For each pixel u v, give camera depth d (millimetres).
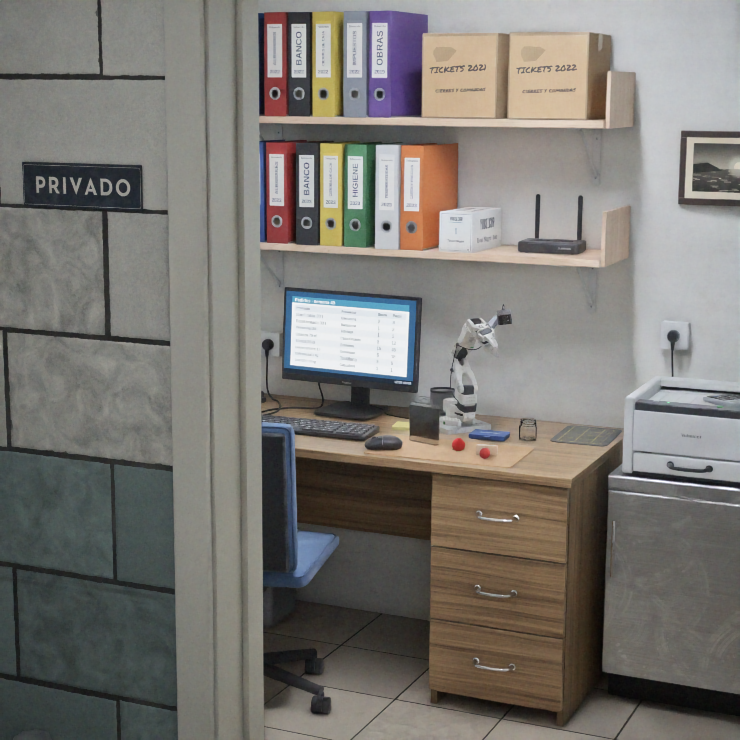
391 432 4665
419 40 4726
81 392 2397
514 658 4299
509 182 4766
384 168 4604
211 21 2198
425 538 5051
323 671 4694
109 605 2446
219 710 2394
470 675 4366
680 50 4480
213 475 2321
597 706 4440
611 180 4631
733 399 4328
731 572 4219
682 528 4255
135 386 2353
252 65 2321
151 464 2366
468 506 4278
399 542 5143
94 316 2363
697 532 4239
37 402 2436
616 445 4545
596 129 4617
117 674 2463
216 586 2354
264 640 4955
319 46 4628
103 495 2414
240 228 2318
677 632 4313
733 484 4229
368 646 4907
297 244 4771
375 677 4649
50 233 2370
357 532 5204
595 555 4472
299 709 4406
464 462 4279
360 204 4662
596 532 4460
